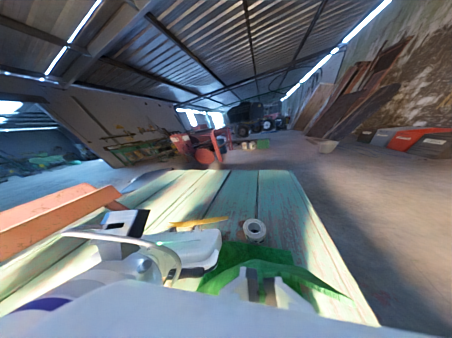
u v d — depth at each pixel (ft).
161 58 8.414
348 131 8.515
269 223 0.860
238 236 0.797
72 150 24.439
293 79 20.957
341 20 8.452
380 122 7.985
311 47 11.293
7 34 4.968
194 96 18.793
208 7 5.607
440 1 5.258
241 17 6.508
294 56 12.328
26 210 0.827
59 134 22.895
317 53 11.680
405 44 6.458
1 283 0.743
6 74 6.869
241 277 0.260
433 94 5.505
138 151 12.977
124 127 12.727
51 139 22.019
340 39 11.011
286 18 7.235
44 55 6.273
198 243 0.525
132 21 5.166
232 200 1.185
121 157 12.424
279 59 12.348
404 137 5.489
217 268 0.608
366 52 8.988
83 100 9.822
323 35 9.781
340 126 9.339
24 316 0.200
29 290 0.679
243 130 18.525
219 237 0.607
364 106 8.194
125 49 6.993
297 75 19.196
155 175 3.262
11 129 18.517
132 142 13.392
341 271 0.549
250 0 5.680
